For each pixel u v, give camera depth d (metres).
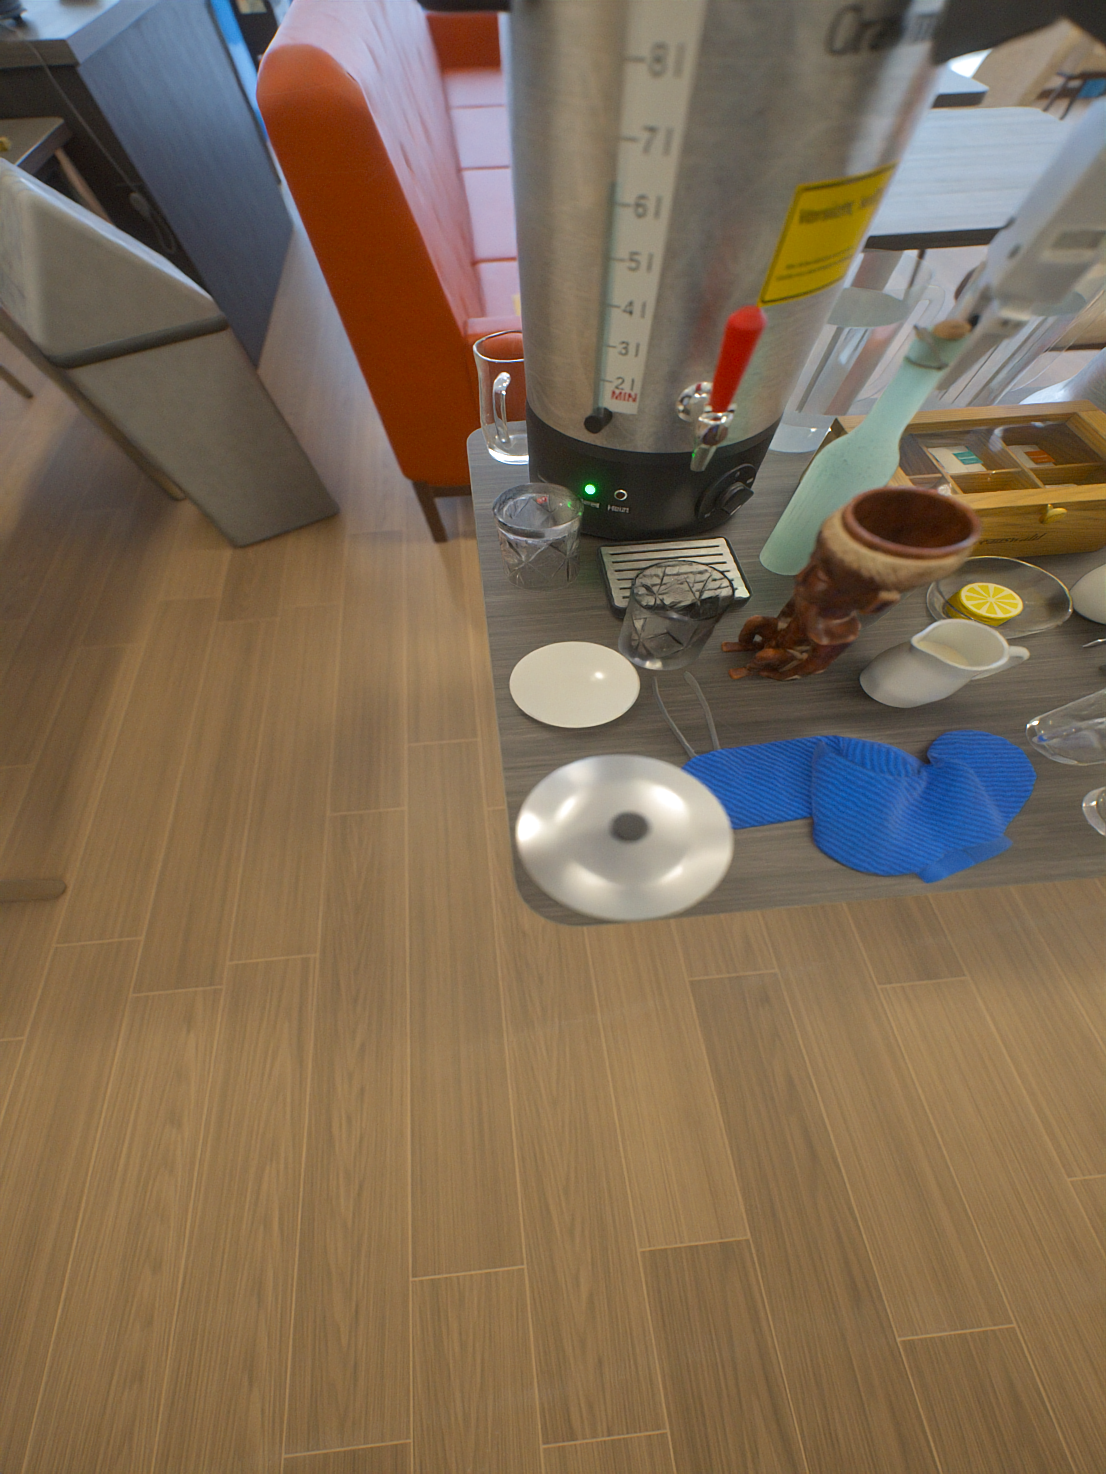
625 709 0.420
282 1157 0.854
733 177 0.252
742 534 0.542
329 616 1.425
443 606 1.436
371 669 1.335
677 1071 0.903
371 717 1.264
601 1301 0.766
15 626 1.426
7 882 0.964
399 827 1.127
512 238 1.608
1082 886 1.043
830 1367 0.730
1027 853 0.375
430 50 2.231
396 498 1.664
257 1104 0.889
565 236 0.298
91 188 1.499
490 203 1.751
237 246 2.043
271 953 1.007
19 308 0.959
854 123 0.241
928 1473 0.683
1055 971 0.969
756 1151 0.848
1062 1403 0.710
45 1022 0.955
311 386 1.995
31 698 1.308
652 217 0.271
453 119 2.233
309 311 2.294
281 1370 0.737
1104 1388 0.716
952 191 0.994
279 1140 0.865
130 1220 0.819
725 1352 0.739
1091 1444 0.692
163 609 1.447
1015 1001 0.946
